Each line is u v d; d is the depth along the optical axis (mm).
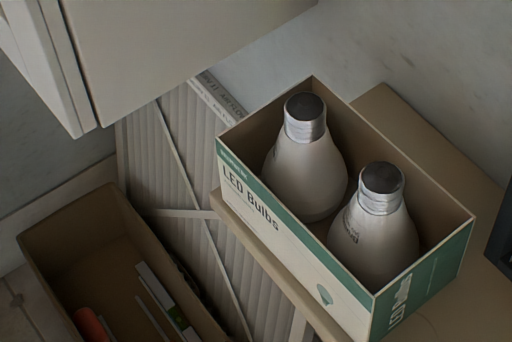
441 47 593
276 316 1143
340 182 571
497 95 570
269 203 543
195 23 619
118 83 610
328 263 517
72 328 1186
